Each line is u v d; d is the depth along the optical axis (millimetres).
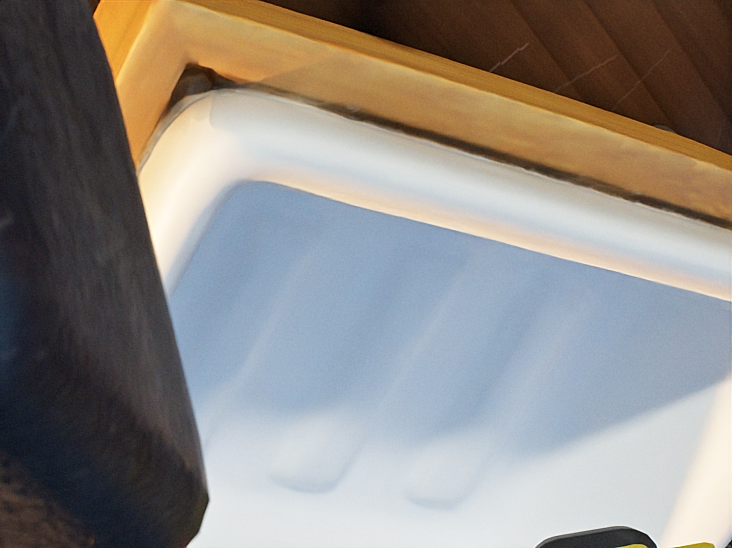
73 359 53
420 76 224
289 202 246
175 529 66
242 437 270
